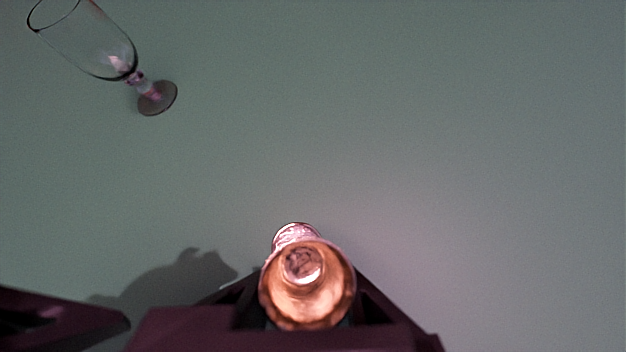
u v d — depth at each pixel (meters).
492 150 0.268
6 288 0.075
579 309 0.208
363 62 0.340
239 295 0.107
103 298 0.280
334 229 0.266
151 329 0.074
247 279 0.113
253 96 0.350
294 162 0.302
